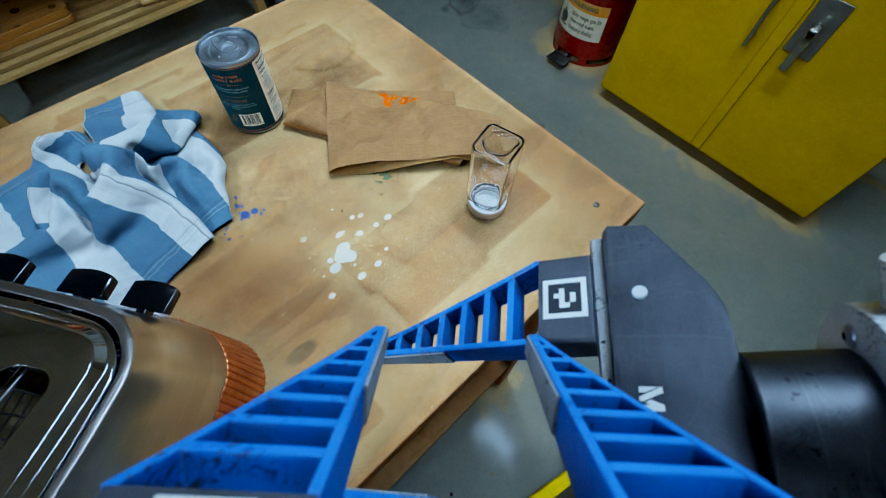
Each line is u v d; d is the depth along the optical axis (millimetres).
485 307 196
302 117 553
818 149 1371
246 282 462
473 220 513
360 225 502
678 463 106
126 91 584
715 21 1363
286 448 93
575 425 111
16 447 204
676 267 166
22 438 206
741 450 129
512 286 195
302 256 480
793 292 1467
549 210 524
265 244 485
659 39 1522
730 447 130
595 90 1889
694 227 1573
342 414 107
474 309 208
